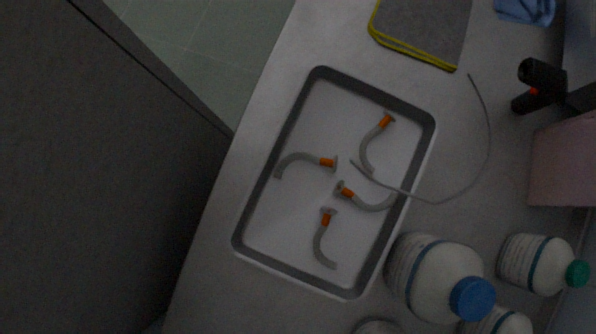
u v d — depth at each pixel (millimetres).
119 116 301
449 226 526
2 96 154
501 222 525
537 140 522
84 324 342
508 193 530
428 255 373
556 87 393
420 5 553
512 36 558
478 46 555
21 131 181
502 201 529
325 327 511
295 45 554
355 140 538
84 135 257
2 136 164
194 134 521
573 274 337
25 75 168
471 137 539
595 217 472
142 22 1507
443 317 343
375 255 499
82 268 314
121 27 251
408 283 386
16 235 199
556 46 557
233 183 533
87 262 322
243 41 1492
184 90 429
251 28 1498
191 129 501
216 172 735
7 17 134
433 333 508
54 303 269
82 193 280
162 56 1488
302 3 562
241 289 517
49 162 221
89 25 209
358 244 523
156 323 652
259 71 1478
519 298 511
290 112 500
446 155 537
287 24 558
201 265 521
